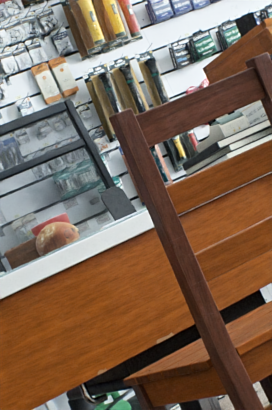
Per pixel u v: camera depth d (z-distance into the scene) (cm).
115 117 183.3
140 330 235.5
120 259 237.6
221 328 185.6
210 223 248.8
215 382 191.2
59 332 228.0
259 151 194.4
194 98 190.4
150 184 183.8
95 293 233.4
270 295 449.9
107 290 234.6
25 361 223.6
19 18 432.3
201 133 455.2
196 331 264.2
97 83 429.0
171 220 184.5
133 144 183.5
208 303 185.2
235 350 186.1
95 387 272.9
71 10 435.2
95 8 443.6
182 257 184.4
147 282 238.9
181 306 240.8
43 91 428.2
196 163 276.9
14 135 319.7
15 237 309.6
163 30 459.8
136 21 452.6
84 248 232.9
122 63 436.1
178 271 185.6
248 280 249.2
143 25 456.5
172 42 454.8
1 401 219.6
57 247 237.1
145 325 236.3
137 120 185.4
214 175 190.1
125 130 183.2
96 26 429.2
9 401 220.3
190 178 188.1
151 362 258.3
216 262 188.2
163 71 455.0
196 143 444.0
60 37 435.1
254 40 279.3
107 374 264.0
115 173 434.8
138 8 457.5
